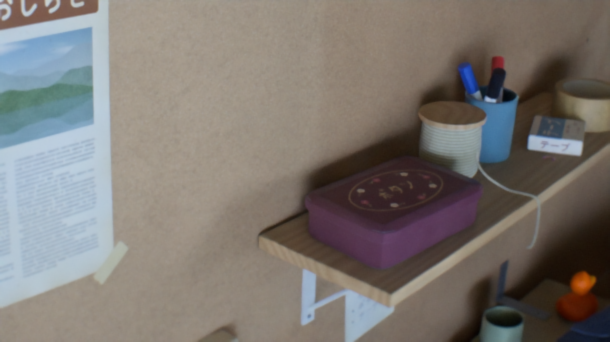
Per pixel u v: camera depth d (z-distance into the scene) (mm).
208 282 956
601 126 1302
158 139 867
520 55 1398
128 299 872
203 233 937
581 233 1769
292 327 1086
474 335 1486
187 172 904
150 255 885
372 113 1125
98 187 818
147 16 829
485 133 1185
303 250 966
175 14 855
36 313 788
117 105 821
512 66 1384
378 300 894
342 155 1094
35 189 765
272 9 954
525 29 1395
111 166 828
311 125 1038
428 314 1343
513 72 1391
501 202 1083
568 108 1313
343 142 1091
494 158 1194
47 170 772
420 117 1117
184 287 930
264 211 1004
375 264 927
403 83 1164
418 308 1315
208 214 937
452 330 1417
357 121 1104
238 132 949
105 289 847
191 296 940
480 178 1150
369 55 1097
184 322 939
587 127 1302
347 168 1107
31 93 746
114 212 840
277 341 1069
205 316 963
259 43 948
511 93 1218
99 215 825
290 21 978
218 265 963
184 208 909
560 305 1447
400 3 1126
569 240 1725
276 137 996
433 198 984
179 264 918
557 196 1628
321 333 1136
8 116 733
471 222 1020
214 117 918
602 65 1670
